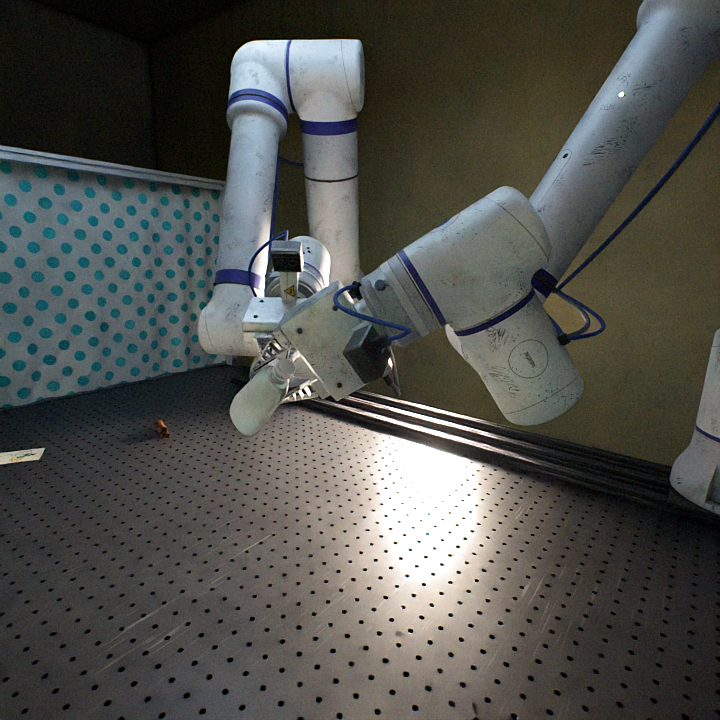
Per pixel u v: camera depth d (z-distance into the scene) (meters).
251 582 0.587
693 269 1.442
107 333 1.356
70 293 1.260
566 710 0.431
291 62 0.935
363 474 0.879
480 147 1.773
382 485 0.840
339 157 1.038
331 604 0.553
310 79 0.943
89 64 2.671
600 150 0.580
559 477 0.875
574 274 0.630
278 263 0.661
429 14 1.802
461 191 1.849
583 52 1.517
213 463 0.909
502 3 1.638
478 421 1.117
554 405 0.507
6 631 0.503
